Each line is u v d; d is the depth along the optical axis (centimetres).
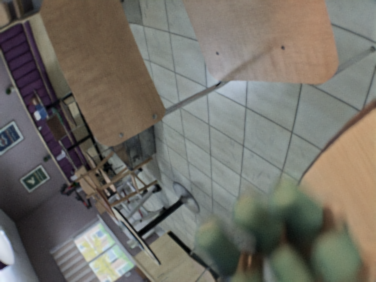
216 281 238.5
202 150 206.0
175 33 150.2
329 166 24.7
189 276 393.2
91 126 63.5
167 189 334.1
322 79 49.3
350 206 24.6
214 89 77.1
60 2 50.3
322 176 26.2
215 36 66.9
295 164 133.3
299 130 118.9
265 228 6.9
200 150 208.5
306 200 5.9
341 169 23.5
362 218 23.7
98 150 579.8
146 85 67.8
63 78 430.0
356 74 79.3
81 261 475.2
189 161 235.7
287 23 48.0
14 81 399.9
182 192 289.5
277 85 115.0
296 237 6.3
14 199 517.8
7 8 316.4
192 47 146.3
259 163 158.4
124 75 64.7
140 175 403.5
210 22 65.0
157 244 441.4
